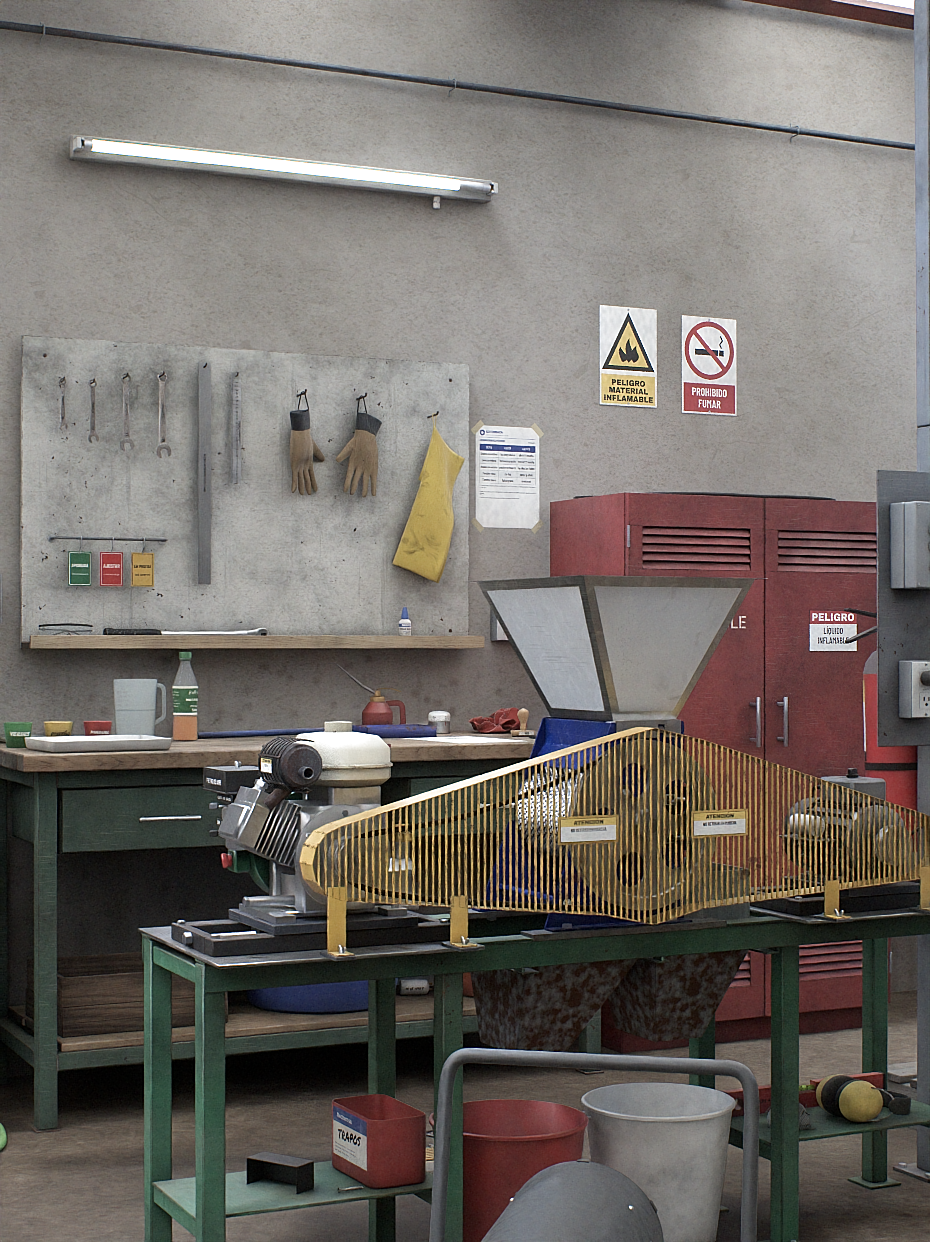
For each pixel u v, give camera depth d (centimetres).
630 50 603.0
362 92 564.3
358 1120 346.0
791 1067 370.8
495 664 581.2
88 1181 417.9
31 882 521.3
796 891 365.3
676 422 609.0
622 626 353.8
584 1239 221.1
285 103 554.1
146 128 536.5
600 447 597.2
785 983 370.3
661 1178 364.2
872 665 432.5
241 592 544.2
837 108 636.5
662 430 606.7
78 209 528.2
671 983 366.3
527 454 586.3
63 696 525.4
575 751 341.4
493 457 581.4
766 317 623.8
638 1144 364.4
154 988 346.9
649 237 605.3
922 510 410.0
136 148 527.8
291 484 550.8
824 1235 379.9
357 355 563.0
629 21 603.0
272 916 329.2
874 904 376.2
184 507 537.3
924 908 372.6
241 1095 497.9
